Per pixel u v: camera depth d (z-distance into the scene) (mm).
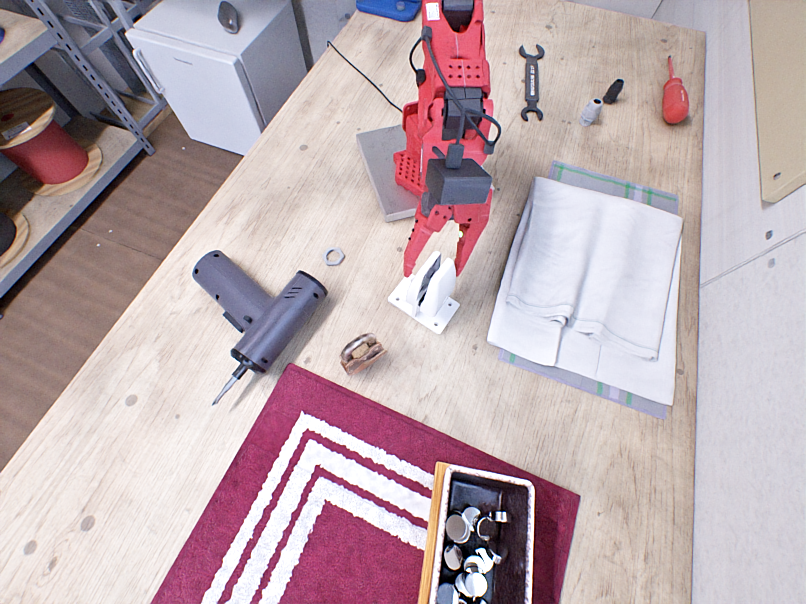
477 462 375
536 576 335
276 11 1395
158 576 334
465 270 477
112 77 1823
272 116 1573
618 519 358
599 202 507
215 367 418
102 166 1583
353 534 347
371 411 395
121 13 1333
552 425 395
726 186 498
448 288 388
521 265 456
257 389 408
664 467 379
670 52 686
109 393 403
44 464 372
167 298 454
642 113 612
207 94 1445
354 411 395
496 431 392
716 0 733
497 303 445
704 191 544
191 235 495
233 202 520
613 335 430
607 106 618
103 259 1498
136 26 1345
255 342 383
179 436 385
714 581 323
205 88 1419
